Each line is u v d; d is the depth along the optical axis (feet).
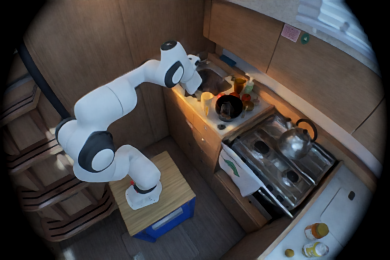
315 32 1.605
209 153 4.409
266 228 3.510
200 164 5.467
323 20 1.430
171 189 3.407
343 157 3.097
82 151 1.357
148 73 2.205
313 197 2.684
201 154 4.956
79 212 4.225
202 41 4.874
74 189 3.768
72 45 3.007
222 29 4.006
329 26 1.433
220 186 4.846
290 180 3.025
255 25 3.231
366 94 2.142
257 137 3.728
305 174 2.992
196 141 4.812
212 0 3.798
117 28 3.319
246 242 3.774
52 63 2.976
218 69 5.078
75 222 4.054
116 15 3.135
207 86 5.441
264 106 4.125
